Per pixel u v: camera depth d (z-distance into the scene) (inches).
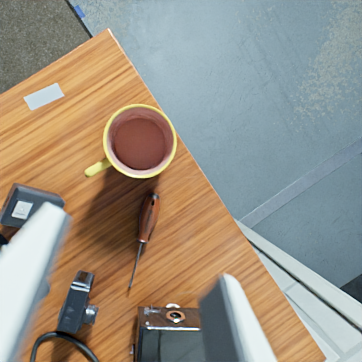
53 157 18.48
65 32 50.84
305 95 56.94
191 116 54.67
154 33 52.72
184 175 19.55
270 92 56.09
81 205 18.92
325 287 27.25
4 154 18.15
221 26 54.01
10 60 50.23
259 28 54.86
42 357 19.43
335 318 24.82
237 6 54.07
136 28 52.30
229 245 20.34
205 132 55.24
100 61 18.35
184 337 17.22
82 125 18.52
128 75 18.61
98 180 18.91
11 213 16.55
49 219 2.40
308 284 28.70
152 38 52.74
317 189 58.84
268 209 57.87
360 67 57.73
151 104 18.91
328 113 57.78
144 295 19.90
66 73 18.18
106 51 18.35
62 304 19.30
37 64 50.72
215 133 55.48
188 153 19.46
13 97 17.96
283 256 34.68
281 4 54.98
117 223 19.28
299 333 21.46
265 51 55.33
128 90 18.68
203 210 19.91
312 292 28.42
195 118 54.79
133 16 52.10
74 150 18.59
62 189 18.70
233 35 54.39
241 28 54.47
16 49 50.21
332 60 56.98
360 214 60.30
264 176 57.34
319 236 59.70
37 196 17.06
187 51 53.64
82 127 18.53
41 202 17.25
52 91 18.16
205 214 19.95
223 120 55.46
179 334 17.18
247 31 54.64
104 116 18.63
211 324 2.87
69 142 18.51
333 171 58.90
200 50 53.90
